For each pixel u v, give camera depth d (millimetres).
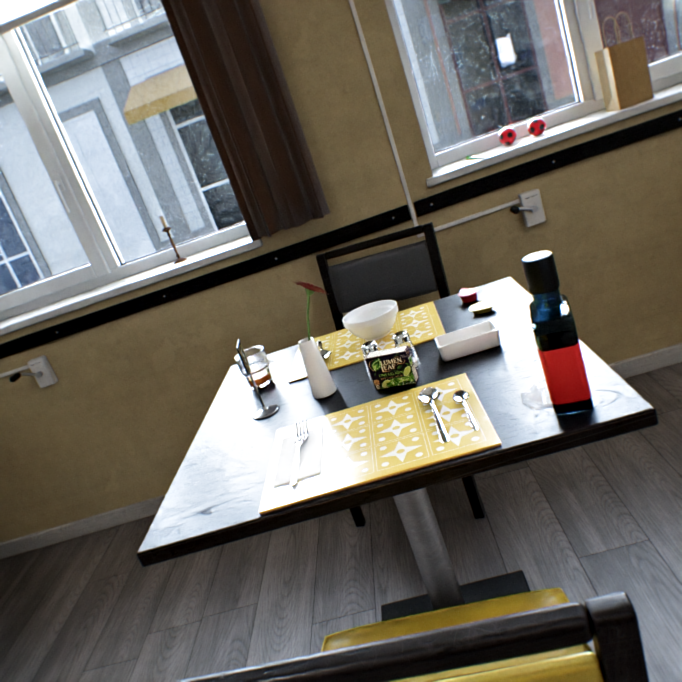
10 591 2511
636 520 1713
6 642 2191
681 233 2245
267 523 937
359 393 1237
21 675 1994
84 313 2421
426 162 2192
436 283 2107
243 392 1479
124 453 2623
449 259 2303
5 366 2507
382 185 2222
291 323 2407
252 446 1179
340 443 1056
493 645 462
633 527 1693
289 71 2109
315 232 2286
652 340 2381
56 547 2731
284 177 2108
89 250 2545
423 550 1378
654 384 2312
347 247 2190
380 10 2039
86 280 2587
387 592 1783
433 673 511
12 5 2043
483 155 2261
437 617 1026
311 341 1251
